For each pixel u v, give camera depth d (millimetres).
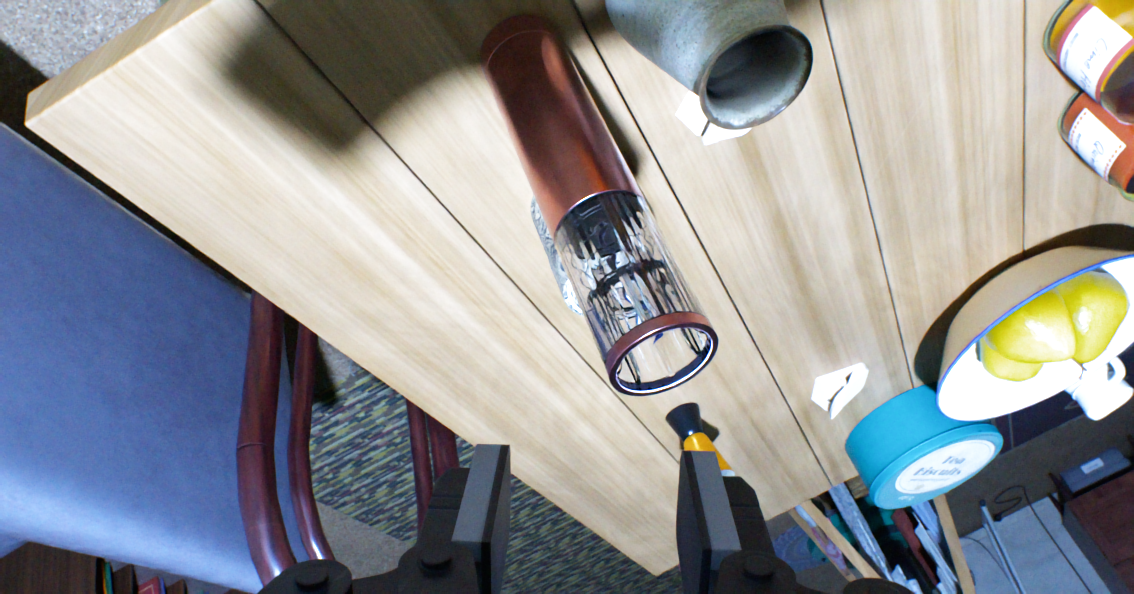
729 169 660
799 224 739
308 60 486
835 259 796
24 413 765
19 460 737
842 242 779
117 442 850
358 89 508
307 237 580
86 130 474
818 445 1095
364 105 518
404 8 479
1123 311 885
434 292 659
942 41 629
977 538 4384
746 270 765
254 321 861
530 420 838
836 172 703
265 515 752
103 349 896
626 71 560
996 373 949
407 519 2477
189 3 453
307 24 469
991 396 998
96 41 1207
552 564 3038
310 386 881
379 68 502
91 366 868
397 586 143
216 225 549
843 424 1072
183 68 465
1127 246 956
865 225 771
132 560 861
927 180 749
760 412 977
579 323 746
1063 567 4189
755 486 1130
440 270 644
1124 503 3862
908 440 1027
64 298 881
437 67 514
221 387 1054
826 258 790
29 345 807
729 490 173
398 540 2564
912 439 1025
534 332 736
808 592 144
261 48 471
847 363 955
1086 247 861
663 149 622
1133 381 3490
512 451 871
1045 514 4326
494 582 157
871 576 2168
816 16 575
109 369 889
